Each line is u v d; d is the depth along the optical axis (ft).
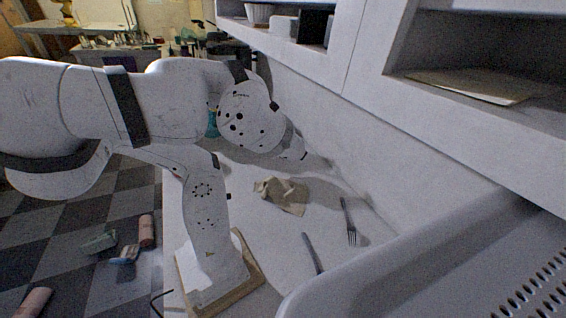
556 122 0.560
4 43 10.153
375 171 2.244
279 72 3.891
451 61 1.088
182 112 0.749
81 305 3.532
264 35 1.834
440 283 0.392
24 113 0.609
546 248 0.470
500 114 0.578
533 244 0.476
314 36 1.419
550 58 1.047
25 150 0.684
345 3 0.955
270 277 1.703
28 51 10.039
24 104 0.600
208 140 3.300
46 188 0.750
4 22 10.261
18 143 0.663
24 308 3.236
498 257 0.443
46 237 4.447
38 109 0.615
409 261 0.410
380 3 0.802
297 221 2.166
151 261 4.192
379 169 2.190
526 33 1.102
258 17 2.495
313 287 0.360
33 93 0.602
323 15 1.362
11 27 9.389
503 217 0.529
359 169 2.459
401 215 2.050
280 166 2.888
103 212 5.045
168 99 0.732
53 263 4.038
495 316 0.358
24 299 3.546
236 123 0.836
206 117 0.839
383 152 2.103
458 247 0.453
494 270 0.420
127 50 8.141
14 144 0.662
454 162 1.543
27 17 12.634
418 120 0.755
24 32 9.650
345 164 2.672
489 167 0.597
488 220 0.511
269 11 2.481
